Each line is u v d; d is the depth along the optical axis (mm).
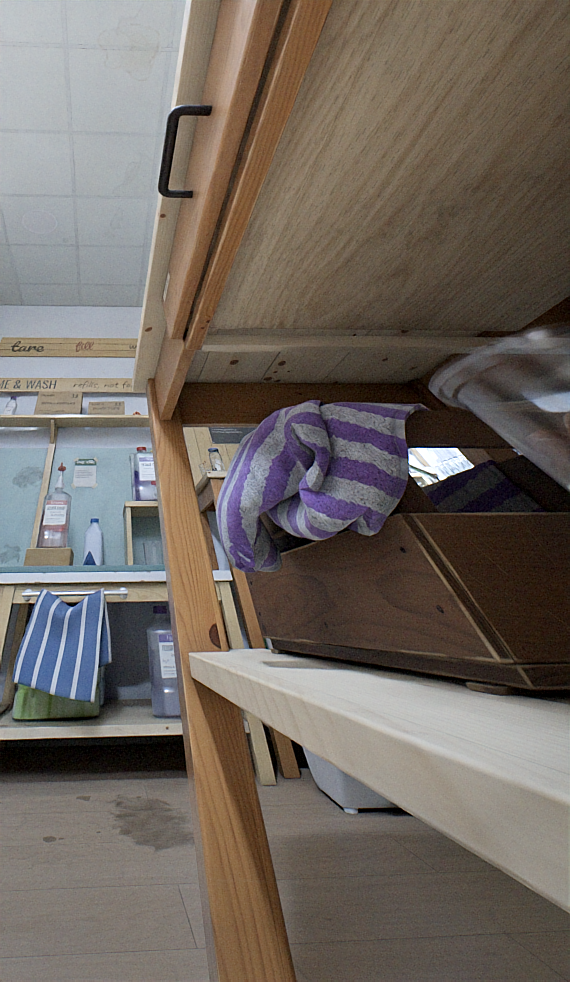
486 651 169
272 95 238
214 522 1741
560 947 430
